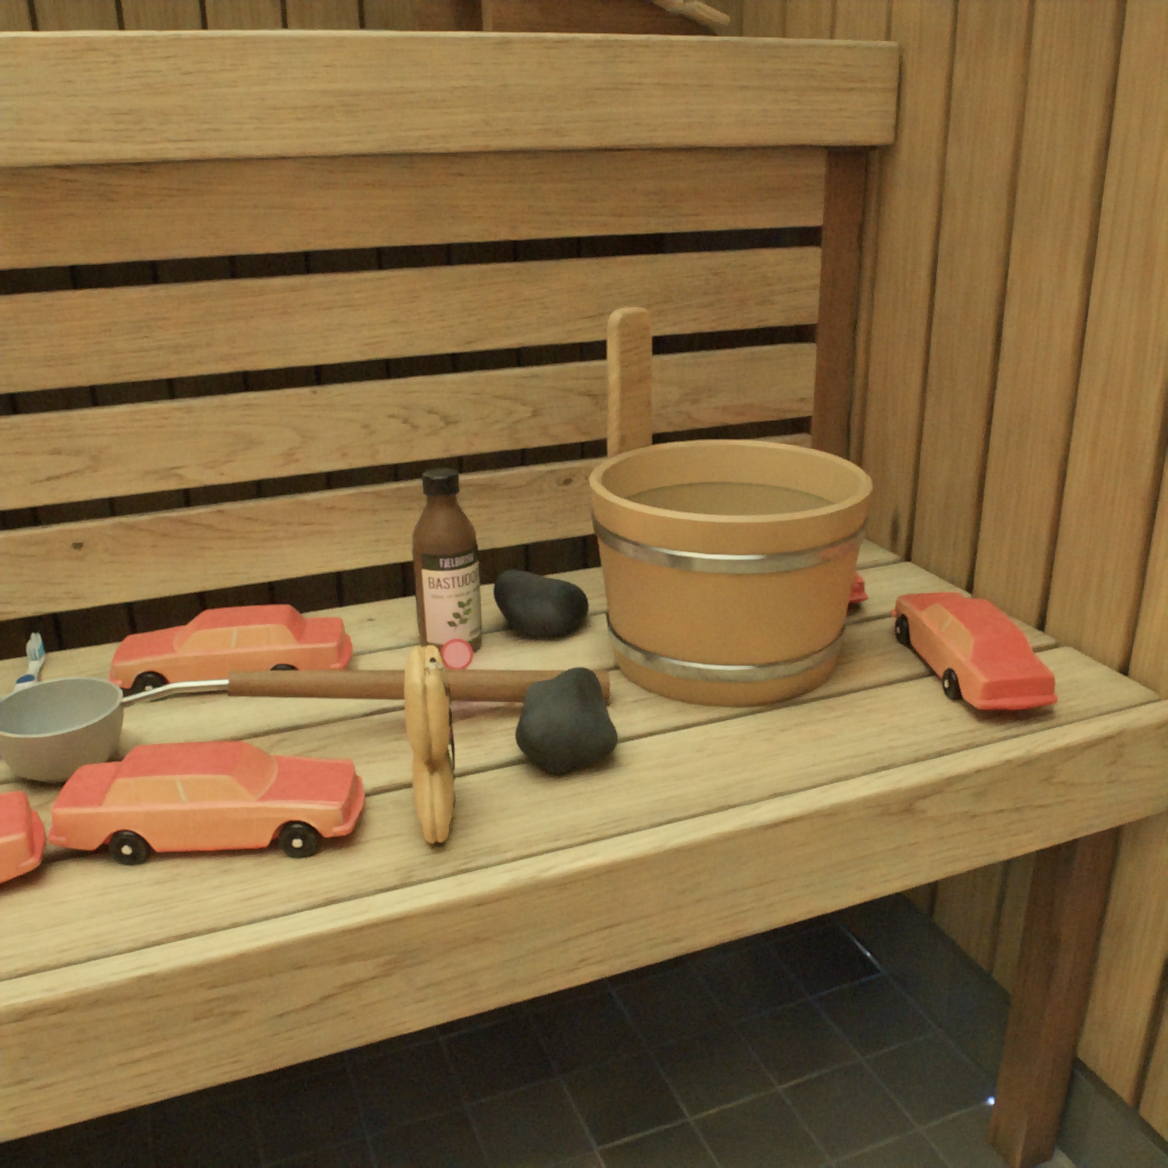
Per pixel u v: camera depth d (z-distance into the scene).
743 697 0.844
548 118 0.927
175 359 0.926
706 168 1.041
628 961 0.707
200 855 0.681
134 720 0.842
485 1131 1.097
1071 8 0.841
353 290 0.960
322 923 0.621
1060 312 0.902
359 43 0.855
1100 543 0.900
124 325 0.903
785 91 0.995
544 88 0.917
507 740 0.808
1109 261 0.847
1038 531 0.963
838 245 1.117
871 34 1.067
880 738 0.802
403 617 1.017
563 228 1.010
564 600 0.958
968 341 1.009
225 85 0.831
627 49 0.931
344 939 0.623
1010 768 0.779
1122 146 0.819
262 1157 1.070
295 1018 0.629
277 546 1.011
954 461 1.053
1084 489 0.907
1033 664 0.824
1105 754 0.812
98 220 0.870
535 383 1.050
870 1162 1.054
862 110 1.029
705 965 1.316
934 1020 1.225
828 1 1.121
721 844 0.703
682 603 0.816
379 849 0.685
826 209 1.099
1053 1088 1.008
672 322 1.080
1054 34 0.860
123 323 0.902
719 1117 1.108
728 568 0.790
